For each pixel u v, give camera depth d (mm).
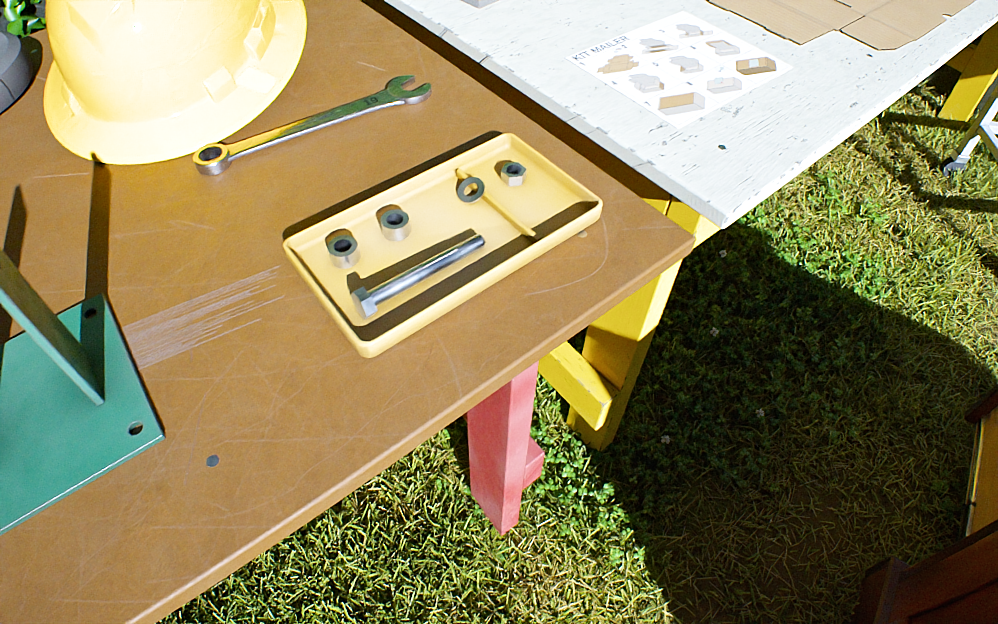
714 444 1081
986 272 1401
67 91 512
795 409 1160
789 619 915
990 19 756
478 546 987
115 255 445
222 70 526
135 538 308
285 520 318
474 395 373
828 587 947
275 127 553
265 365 383
